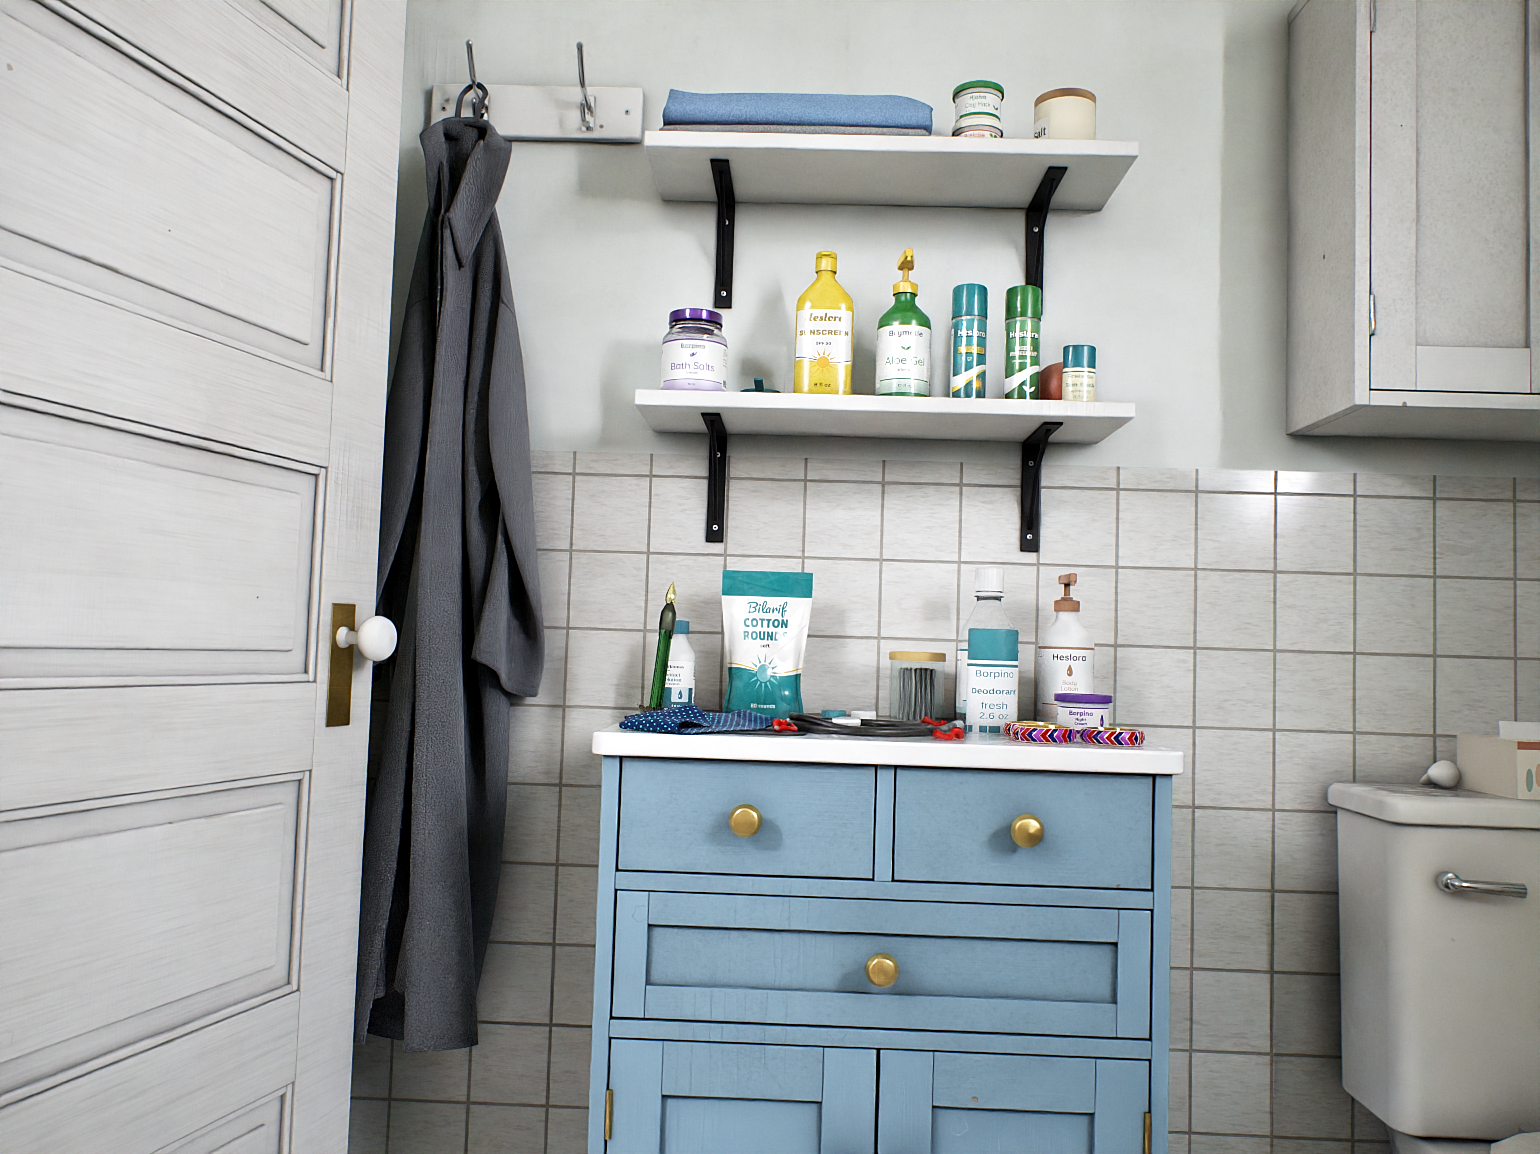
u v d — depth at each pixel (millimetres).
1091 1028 1243
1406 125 1478
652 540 1678
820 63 1713
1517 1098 1412
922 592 1664
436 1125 1637
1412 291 1466
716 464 1633
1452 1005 1418
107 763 1103
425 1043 1452
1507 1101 1412
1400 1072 1427
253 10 1287
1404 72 1482
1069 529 1665
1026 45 1707
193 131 1201
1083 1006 1244
